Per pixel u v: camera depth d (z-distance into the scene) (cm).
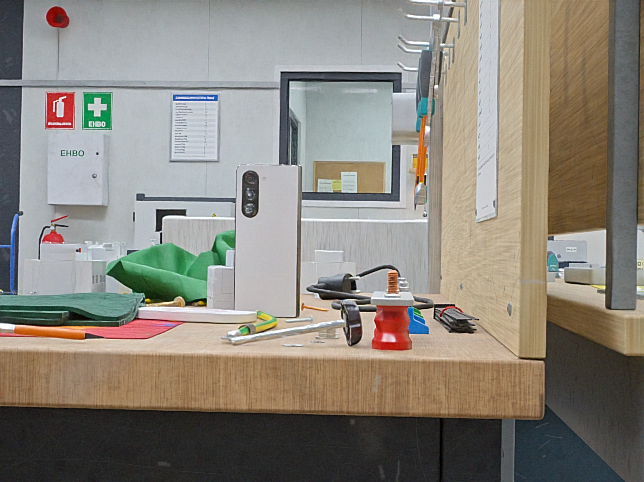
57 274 141.0
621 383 94.7
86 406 76.4
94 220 756.1
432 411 74.9
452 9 165.5
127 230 754.7
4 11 761.1
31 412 79.9
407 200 743.7
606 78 92.8
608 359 100.6
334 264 179.8
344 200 748.2
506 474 187.9
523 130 74.8
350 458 78.5
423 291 220.3
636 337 74.2
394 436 78.4
